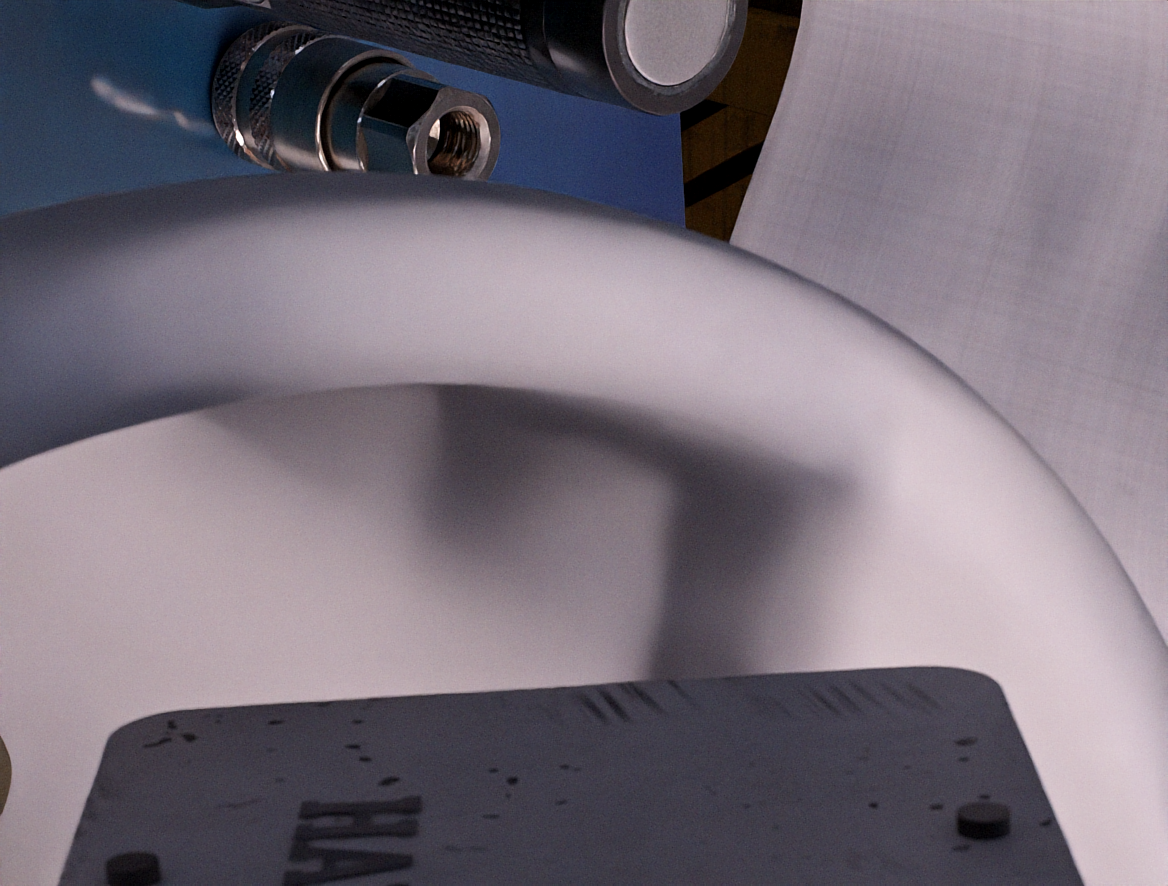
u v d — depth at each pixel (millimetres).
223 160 593
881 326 302
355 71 567
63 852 510
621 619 382
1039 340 629
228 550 442
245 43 584
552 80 485
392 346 259
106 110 574
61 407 239
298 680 452
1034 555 320
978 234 643
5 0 555
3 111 560
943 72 655
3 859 521
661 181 668
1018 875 251
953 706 287
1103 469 618
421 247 259
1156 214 617
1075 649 330
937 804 266
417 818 269
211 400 251
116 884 258
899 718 285
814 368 292
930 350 647
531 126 641
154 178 584
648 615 376
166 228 247
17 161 564
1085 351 622
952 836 259
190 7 580
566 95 645
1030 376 630
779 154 681
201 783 280
